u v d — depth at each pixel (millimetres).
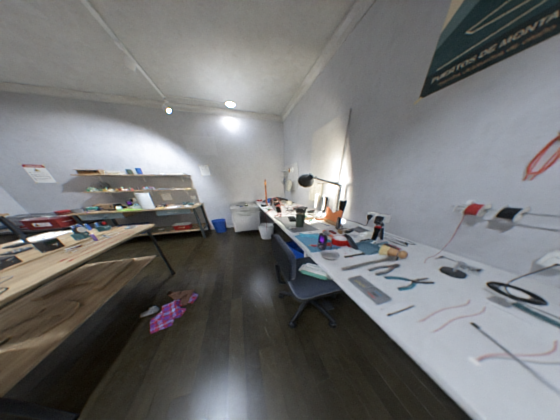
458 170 647
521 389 249
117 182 2216
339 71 1167
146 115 1964
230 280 1411
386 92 868
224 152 2432
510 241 553
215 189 2671
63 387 678
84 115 1810
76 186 2103
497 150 544
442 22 614
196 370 733
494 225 581
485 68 536
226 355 795
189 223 2504
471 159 607
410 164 818
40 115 1714
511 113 504
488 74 533
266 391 655
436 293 464
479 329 345
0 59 1243
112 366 754
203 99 1876
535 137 472
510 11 473
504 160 534
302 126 1884
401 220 919
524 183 505
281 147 2652
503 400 237
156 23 985
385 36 821
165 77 1481
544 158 465
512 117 504
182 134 2166
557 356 294
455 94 616
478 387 252
